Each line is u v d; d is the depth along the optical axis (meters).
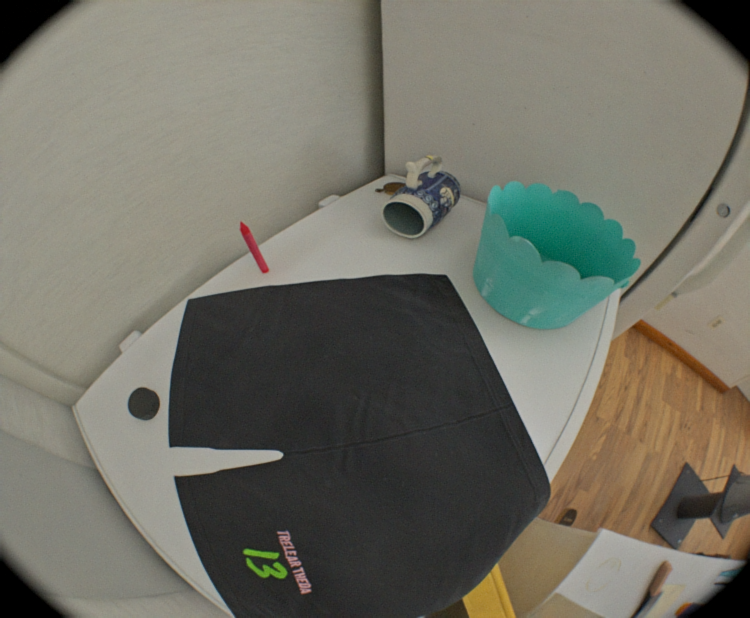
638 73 0.125
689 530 0.377
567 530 0.436
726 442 0.630
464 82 0.303
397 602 0.129
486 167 0.420
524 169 0.378
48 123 0.086
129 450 0.215
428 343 0.298
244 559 0.155
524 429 0.236
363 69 0.356
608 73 0.158
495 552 0.161
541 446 0.224
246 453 0.229
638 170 0.245
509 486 0.198
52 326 0.216
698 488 0.533
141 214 0.270
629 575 0.196
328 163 0.479
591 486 0.753
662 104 0.138
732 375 0.740
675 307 0.933
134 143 0.200
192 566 0.138
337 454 0.230
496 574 0.202
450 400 0.260
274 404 0.259
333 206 0.473
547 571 0.336
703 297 0.765
